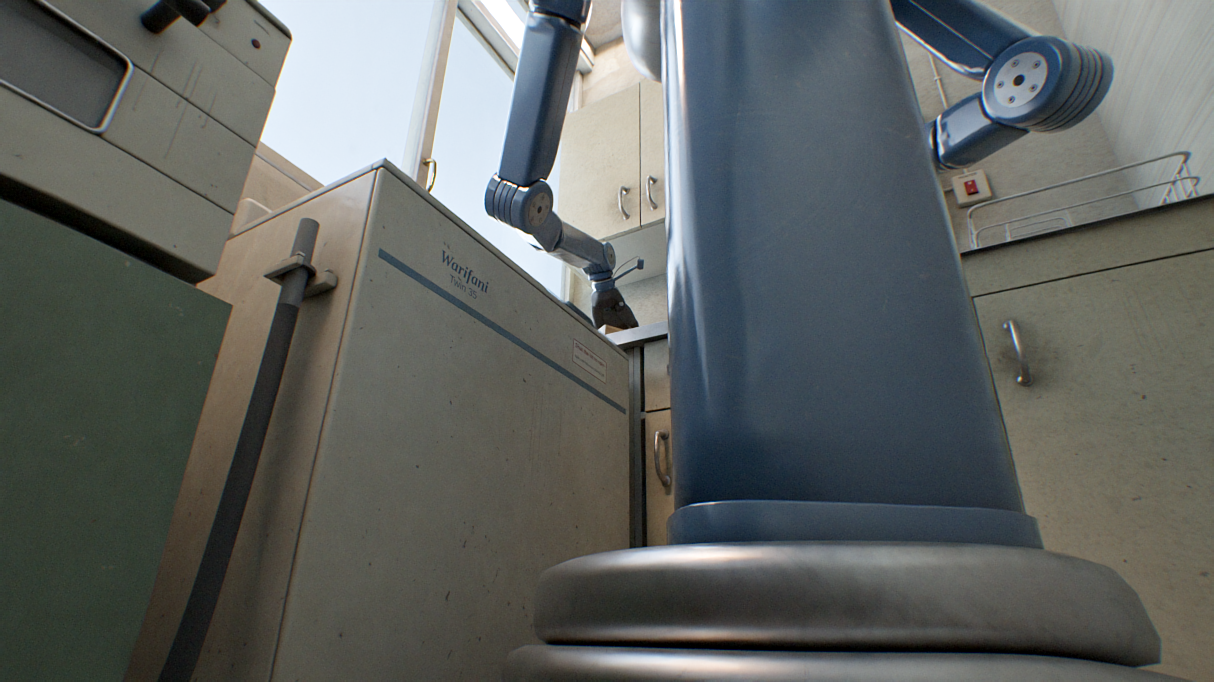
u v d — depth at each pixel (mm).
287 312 731
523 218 1245
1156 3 1253
